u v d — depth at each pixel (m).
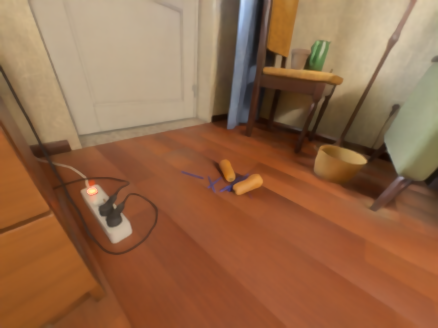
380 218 0.639
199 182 0.705
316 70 1.003
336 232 0.552
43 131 0.711
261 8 1.077
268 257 0.448
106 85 0.959
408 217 0.663
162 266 0.397
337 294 0.388
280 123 1.580
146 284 0.361
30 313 0.217
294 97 1.433
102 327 0.297
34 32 0.591
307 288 0.392
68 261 0.228
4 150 0.144
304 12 1.198
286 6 0.994
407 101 0.858
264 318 0.334
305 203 0.665
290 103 1.470
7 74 0.584
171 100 1.315
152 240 0.452
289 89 0.997
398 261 0.484
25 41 0.585
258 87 1.108
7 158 0.147
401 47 0.975
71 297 0.255
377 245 0.525
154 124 1.275
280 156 1.038
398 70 1.012
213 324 0.317
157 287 0.359
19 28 0.565
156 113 1.255
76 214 0.496
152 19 1.000
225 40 1.273
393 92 1.056
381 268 0.458
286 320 0.335
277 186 0.746
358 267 0.453
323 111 1.236
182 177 0.722
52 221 0.194
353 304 0.374
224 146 1.073
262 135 1.363
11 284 0.188
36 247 0.192
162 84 1.213
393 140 0.781
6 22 0.542
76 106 0.884
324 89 0.893
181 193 0.631
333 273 0.430
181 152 0.928
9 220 0.165
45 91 0.669
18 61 0.590
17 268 0.186
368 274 0.439
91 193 0.512
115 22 0.878
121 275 0.371
